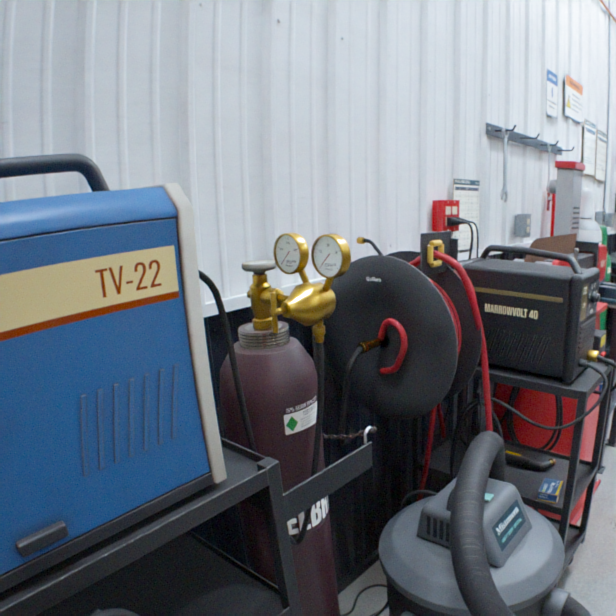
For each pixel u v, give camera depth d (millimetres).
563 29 2566
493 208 2201
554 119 2647
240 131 1059
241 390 774
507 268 1425
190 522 588
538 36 2294
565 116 2792
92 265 461
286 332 858
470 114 1886
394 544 1105
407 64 1499
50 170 499
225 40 956
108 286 481
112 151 823
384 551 1108
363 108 1381
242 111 1046
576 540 1761
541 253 1421
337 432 1582
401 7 1407
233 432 848
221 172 1045
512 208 2371
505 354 1491
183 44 869
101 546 523
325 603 1012
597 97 3270
